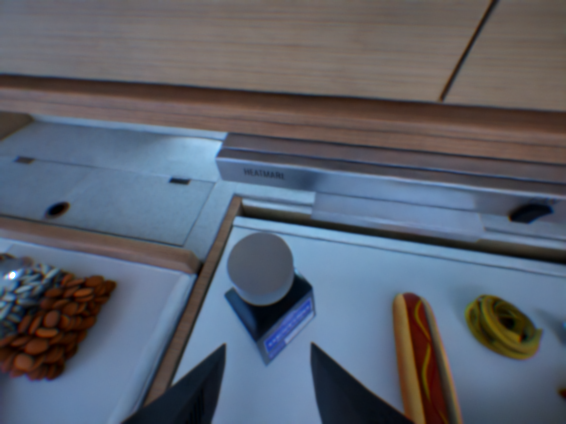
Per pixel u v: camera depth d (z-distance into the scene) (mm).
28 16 172
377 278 298
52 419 219
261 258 129
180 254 282
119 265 317
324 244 331
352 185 202
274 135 221
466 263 308
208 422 81
